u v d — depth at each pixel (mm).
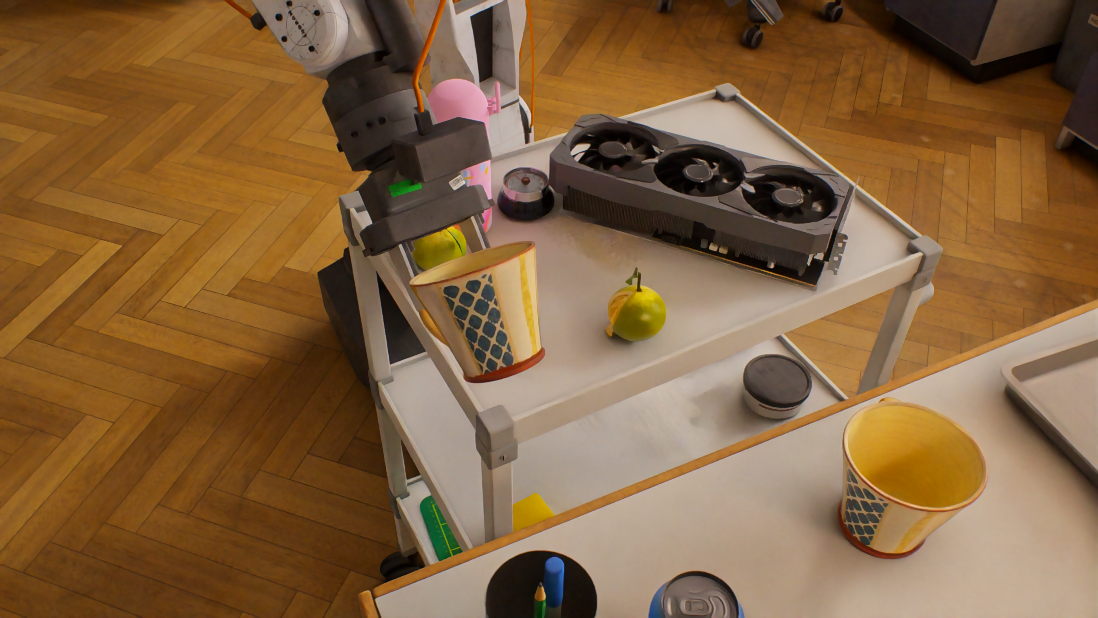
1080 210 2576
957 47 2992
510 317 781
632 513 834
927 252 1082
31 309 2237
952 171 2700
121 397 2045
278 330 2199
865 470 837
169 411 2018
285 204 2543
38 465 1912
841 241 1032
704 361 996
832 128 2852
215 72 3034
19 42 3155
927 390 944
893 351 1199
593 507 839
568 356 970
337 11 796
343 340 2053
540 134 2805
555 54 3151
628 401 1335
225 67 3057
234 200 2552
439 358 970
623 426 1302
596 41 3219
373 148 815
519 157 1225
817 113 2911
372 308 1250
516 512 1173
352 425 1998
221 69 3048
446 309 777
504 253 855
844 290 1046
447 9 1425
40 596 1704
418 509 1530
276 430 1986
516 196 1111
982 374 961
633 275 977
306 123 2828
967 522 832
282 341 2173
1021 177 2684
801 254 1030
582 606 713
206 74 3024
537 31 3264
